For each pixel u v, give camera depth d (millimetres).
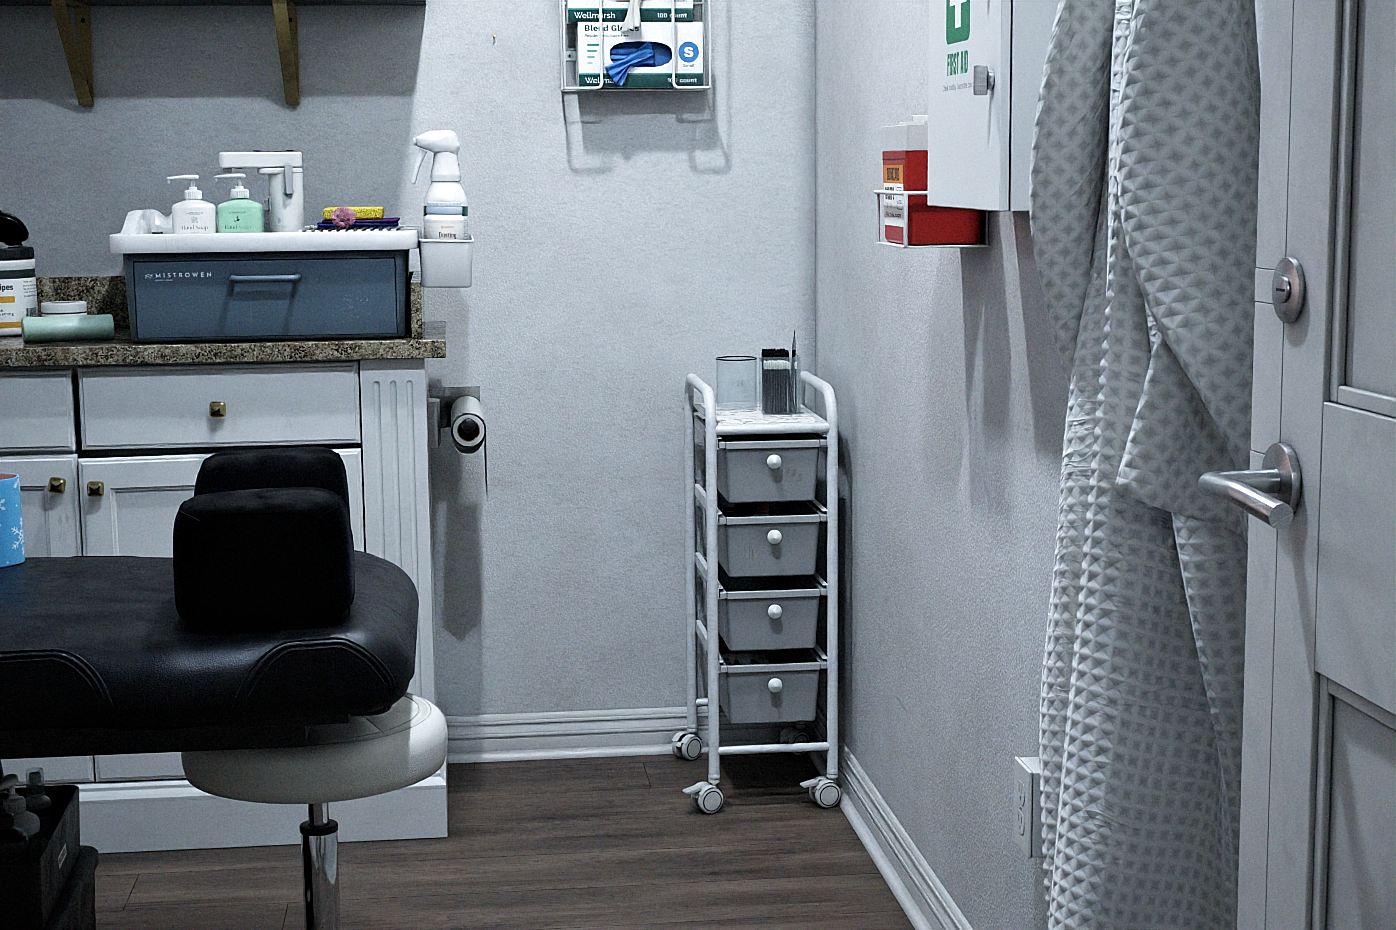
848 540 3943
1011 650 2799
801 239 4213
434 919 3369
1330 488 1338
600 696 4297
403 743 2701
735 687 3895
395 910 3411
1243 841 1497
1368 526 1286
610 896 3467
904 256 3393
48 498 3628
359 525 3698
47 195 4028
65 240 4043
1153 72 1682
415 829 3769
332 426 3669
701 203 4179
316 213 4092
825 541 4190
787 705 3915
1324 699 1365
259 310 3629
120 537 3650
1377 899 1310
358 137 4081
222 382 3635
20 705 2396
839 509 4028
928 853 3333
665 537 4266
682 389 4227
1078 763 1825
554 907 3418
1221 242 1673
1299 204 1372
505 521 4223
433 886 3523
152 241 3573
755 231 4200
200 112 4040
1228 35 1674
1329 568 1343
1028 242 2664
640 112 4139
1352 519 1308
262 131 4058
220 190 4065
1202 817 1841
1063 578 1895
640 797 4007
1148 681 1809
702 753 4302
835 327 4019
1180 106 1677
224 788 2663
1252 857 1482
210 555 2438
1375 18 1278
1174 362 1704
